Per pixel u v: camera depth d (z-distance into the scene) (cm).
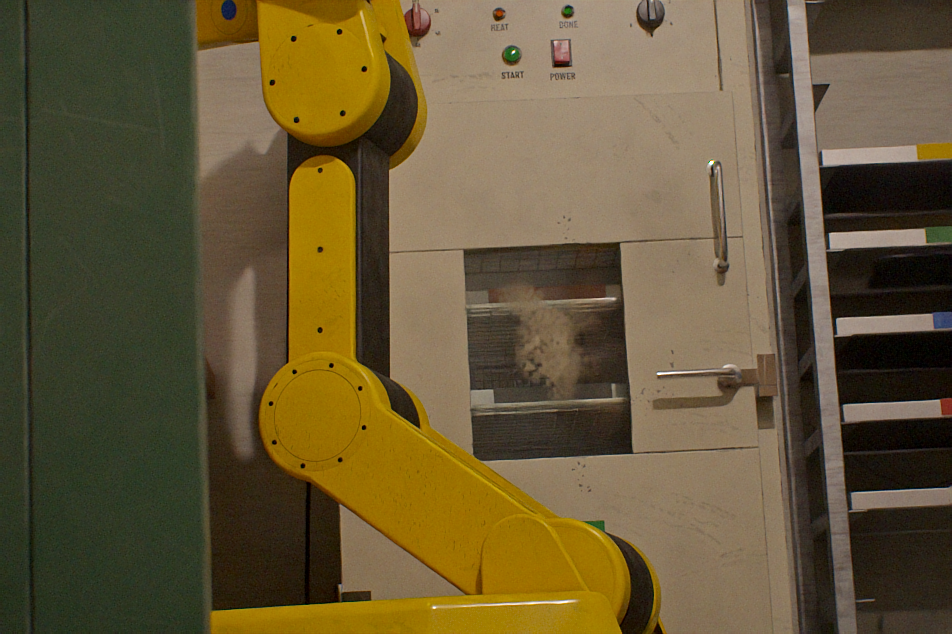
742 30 345.1
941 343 362.6
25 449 133.7
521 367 381.0
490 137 336.6
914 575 379.1
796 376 382.2
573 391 339.0
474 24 344.4
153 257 136.5
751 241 338.3
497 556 269.3
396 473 277.5
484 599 261.5
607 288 342.5
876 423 352.4
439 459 276.3
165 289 136.2
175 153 138.0
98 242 136.5
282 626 261.6
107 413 134.4
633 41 344.4
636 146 336.8
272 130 392.5
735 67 343.9
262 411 283.9
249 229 388.8
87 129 138.0
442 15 344.6
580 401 334.8
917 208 385.9
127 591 132.3
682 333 331.1
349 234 288.9
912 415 348.8
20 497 133.1
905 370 382.8
